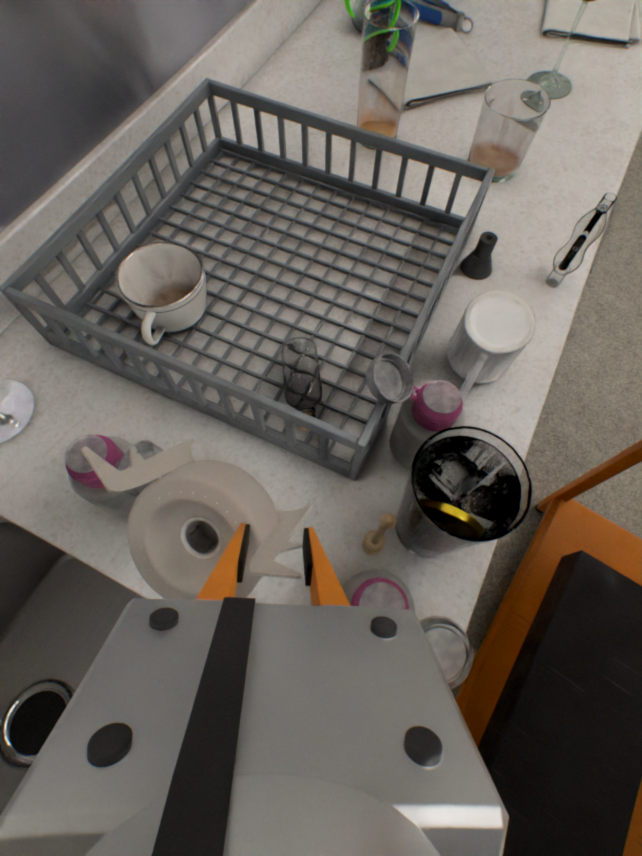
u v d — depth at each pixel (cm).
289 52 79.8
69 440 49.2
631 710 97.9
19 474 47.6
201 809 5.4
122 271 49.9
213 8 64.8
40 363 53.2
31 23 45.7
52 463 48.1
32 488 47.0
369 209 64.5
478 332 45.1
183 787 5.6
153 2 56.2
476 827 6.5
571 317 57.2
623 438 151.7
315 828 5.4
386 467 48.5
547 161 69.2
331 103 74.3
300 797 5.7
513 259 61.0
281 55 79.4
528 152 70.0
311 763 7.0
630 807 91.4
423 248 60.2
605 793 92.1
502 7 86.1
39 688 55.5
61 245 49.5
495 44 81.5
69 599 59.7
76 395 51.5
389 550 45.0
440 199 65.5
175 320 50.1
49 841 6.0
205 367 53.3
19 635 57.9
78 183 55.5
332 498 47.0
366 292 58.3
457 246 49.0
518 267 60.4
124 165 53.4
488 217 64.2
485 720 105.1
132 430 49.8
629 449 99.4
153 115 61.4
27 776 6.6
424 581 43.8
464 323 45.4
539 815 90.4
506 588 131.5
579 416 154.9
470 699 106.7
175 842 5.1
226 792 5.6
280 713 7.8
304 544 18.5
